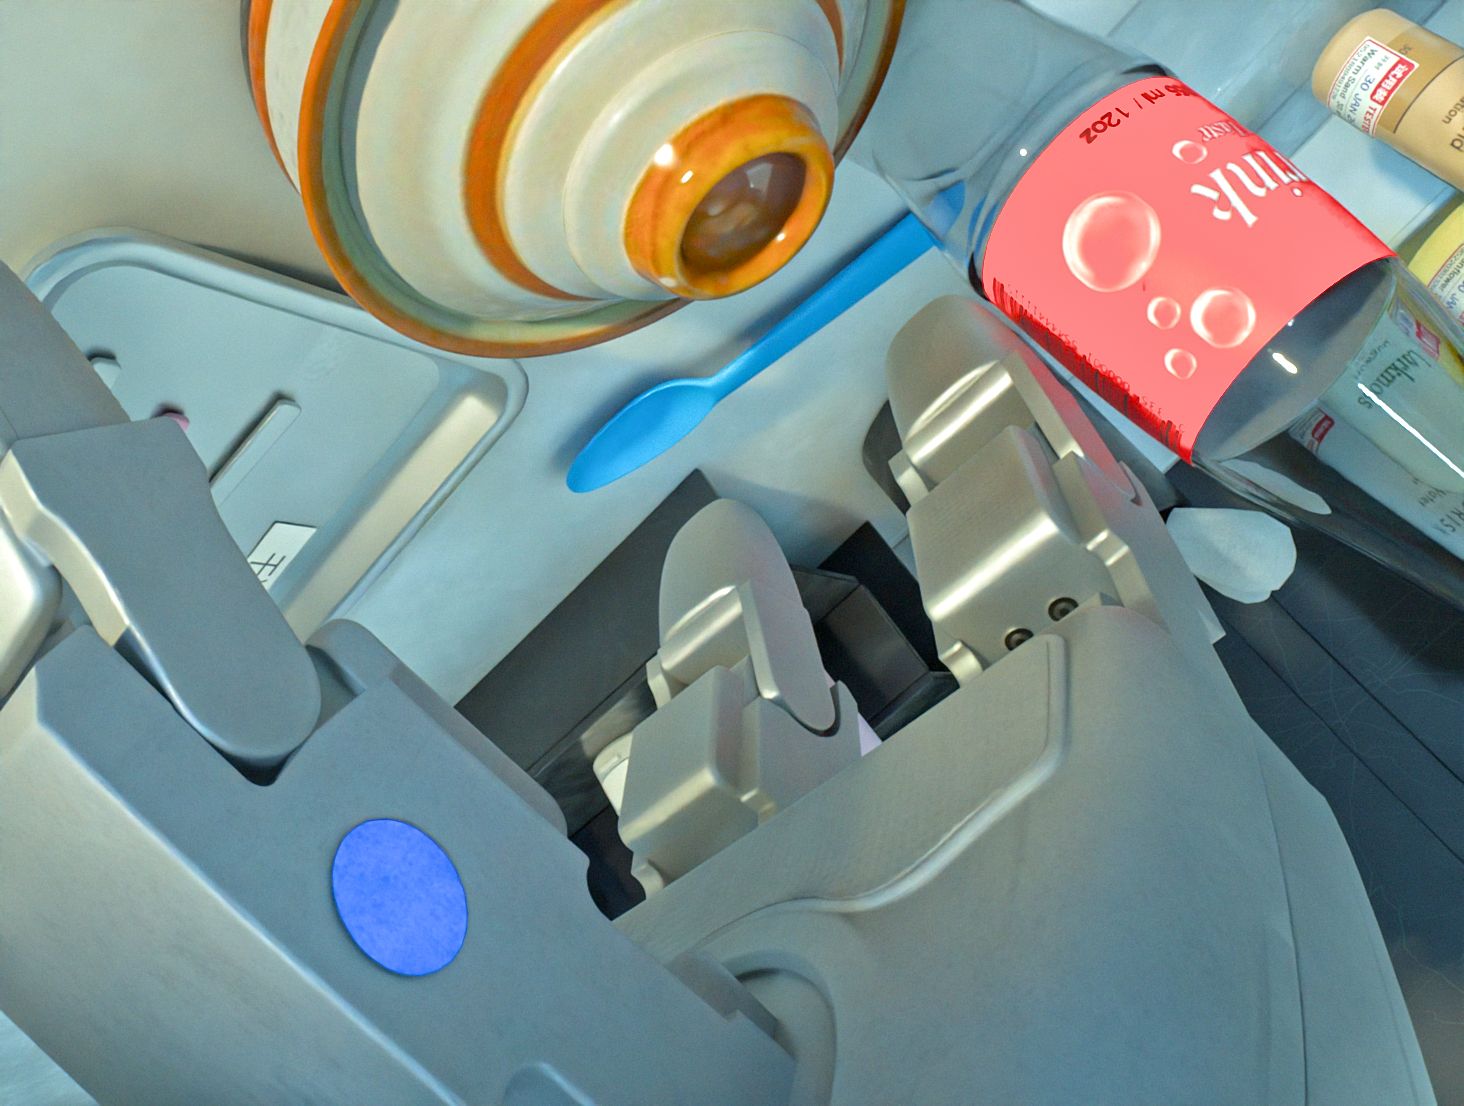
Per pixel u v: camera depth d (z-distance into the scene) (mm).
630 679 380
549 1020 63
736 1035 71
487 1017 60
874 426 427
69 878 60
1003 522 126
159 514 73
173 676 64
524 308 213
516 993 63
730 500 209
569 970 66
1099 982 63
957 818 83
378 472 304
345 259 192
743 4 169
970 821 81
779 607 180
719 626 182
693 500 385
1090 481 129
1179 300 176
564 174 173
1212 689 91
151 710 62
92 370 82
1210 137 185
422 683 81
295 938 57
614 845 446
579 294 200
